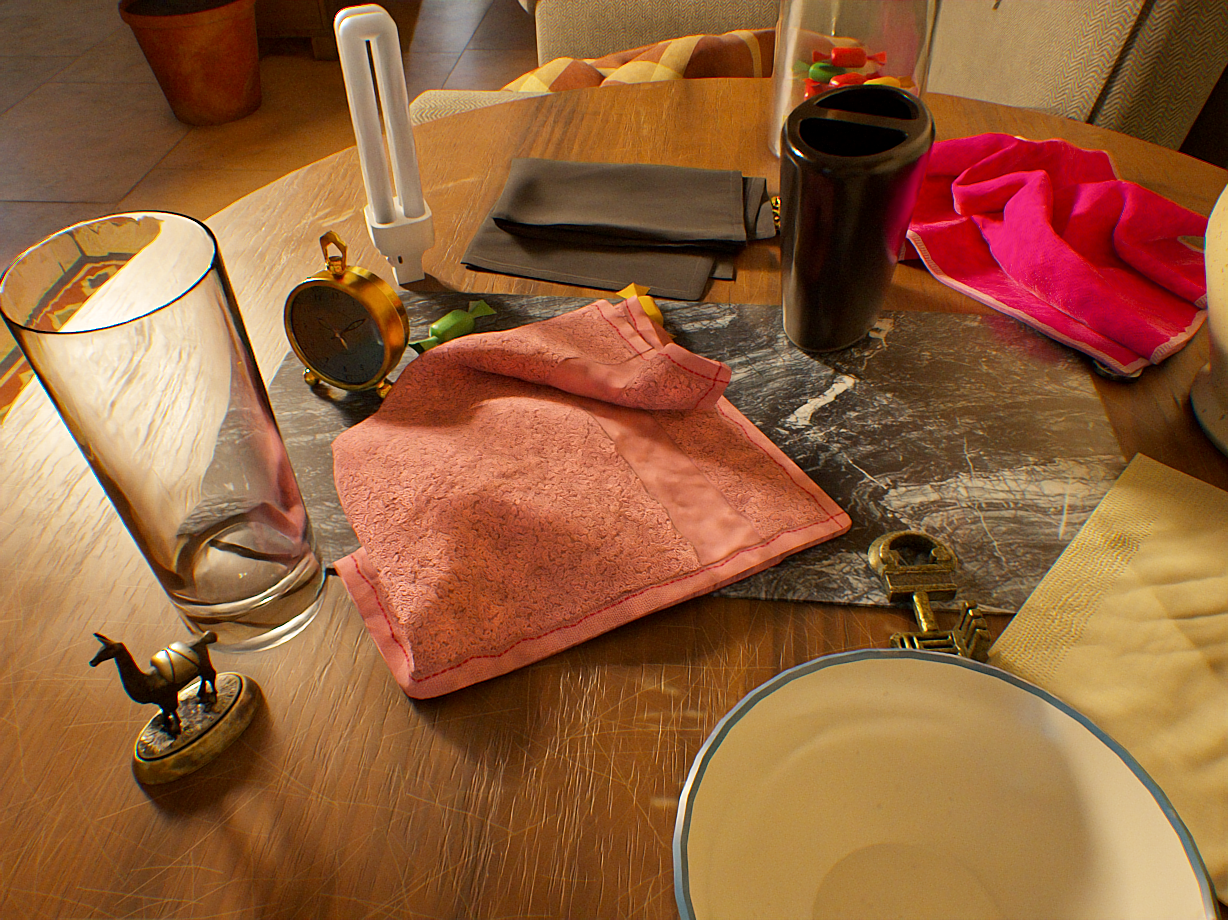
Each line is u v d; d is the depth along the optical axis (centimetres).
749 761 29.3
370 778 32.7
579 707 34.6
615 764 32.9
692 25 144.8
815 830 29.8
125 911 29.4
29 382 49.5
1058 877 28.1
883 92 49.3
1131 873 26.6
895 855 29.7
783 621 37.3
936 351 49.6
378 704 34.8
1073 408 46.1
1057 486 42.2
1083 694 34.2
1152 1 83.5
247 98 254.1
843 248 44.6
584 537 37.9
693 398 43.6
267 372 49.7
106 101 268.3
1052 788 29.0
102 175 233.5
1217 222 40.5
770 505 40.7
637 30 146.1
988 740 30.1
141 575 39.6
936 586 37.2
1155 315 51.1
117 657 29.8
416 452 40.3
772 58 116.7
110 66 288.8
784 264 47.9
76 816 31.7
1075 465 43.1
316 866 30.4
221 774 32.8
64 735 34.0
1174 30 84.0
